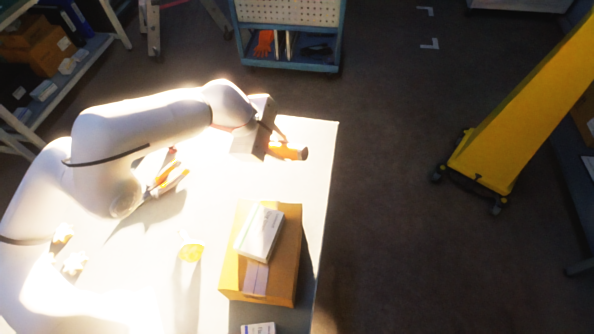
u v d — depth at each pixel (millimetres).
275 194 785
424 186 1638
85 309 445
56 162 409
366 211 1576
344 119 1950
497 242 1440
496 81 2070
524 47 2264
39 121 1924
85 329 451
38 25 2014
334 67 2003
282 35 2177
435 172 1610
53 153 417
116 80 2330
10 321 390
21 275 420
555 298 1287
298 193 783
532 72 1179
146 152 405
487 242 1444
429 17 2564
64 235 744
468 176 1520
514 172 1363
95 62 2487
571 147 1490
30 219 439
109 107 368
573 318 1239
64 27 2191
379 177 1688
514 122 1233
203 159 865
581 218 1289
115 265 703
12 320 389
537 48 2249
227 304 640
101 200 380
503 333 1227
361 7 2717
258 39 2304
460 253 1422
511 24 2442
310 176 810
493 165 1412
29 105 1970
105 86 2297
